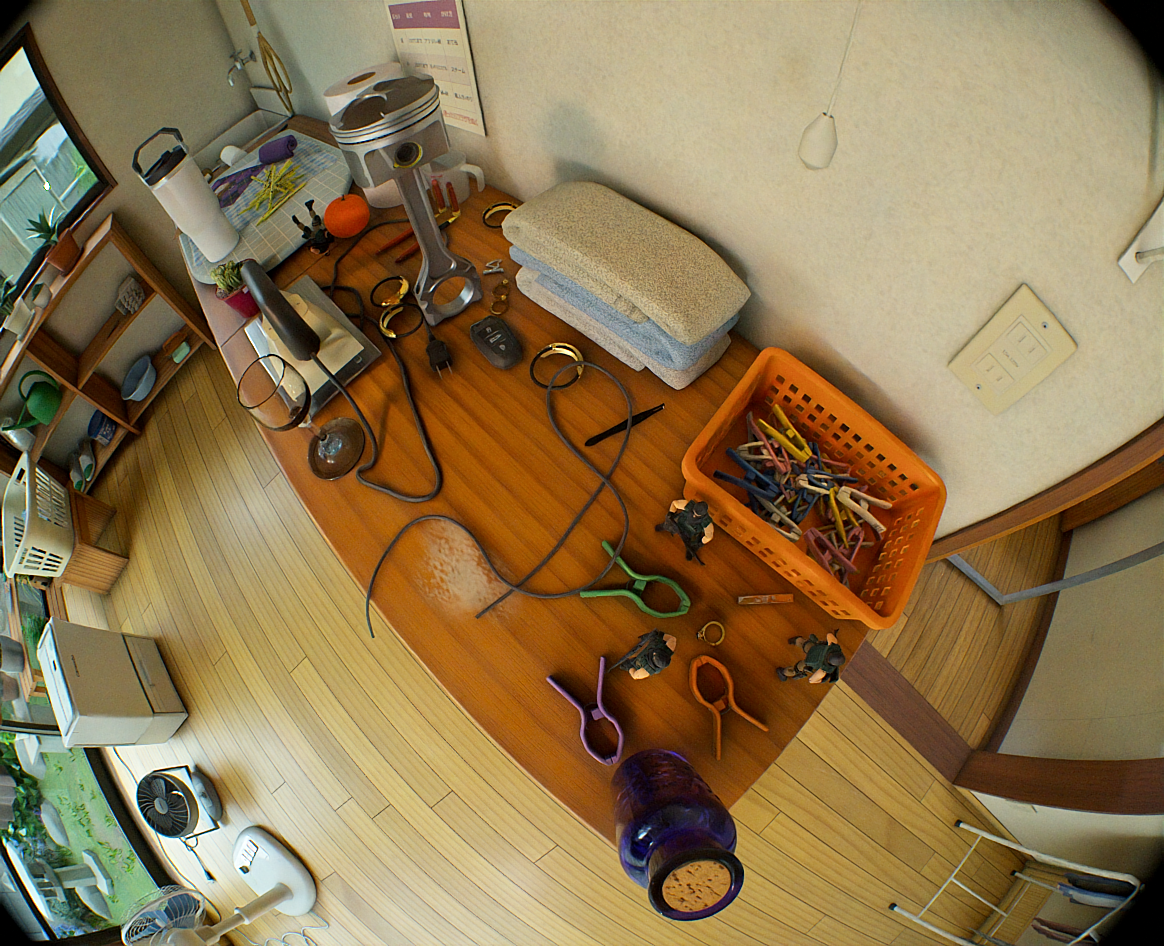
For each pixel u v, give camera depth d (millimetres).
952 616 1016
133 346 1326
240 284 521
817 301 381
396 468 459
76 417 1194
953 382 305
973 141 151
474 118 514
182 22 523
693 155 355
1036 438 248
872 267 303
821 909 715
